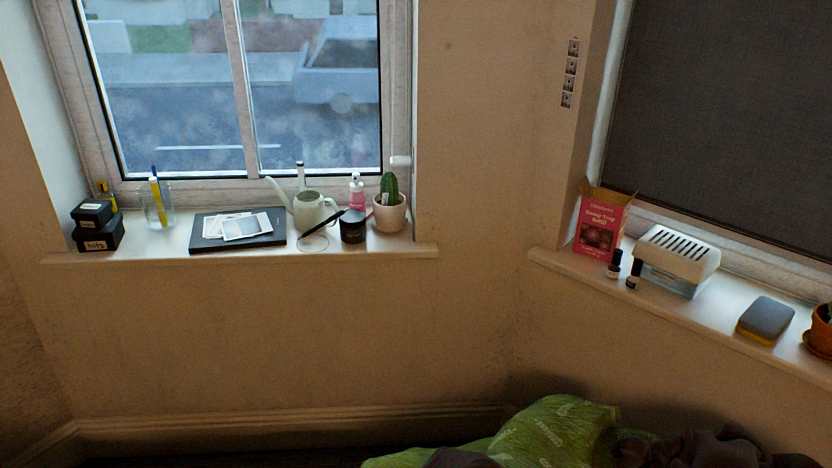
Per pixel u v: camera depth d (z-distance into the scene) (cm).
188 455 172.4
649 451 95.4
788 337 114.6
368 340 156.2
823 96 102.7
